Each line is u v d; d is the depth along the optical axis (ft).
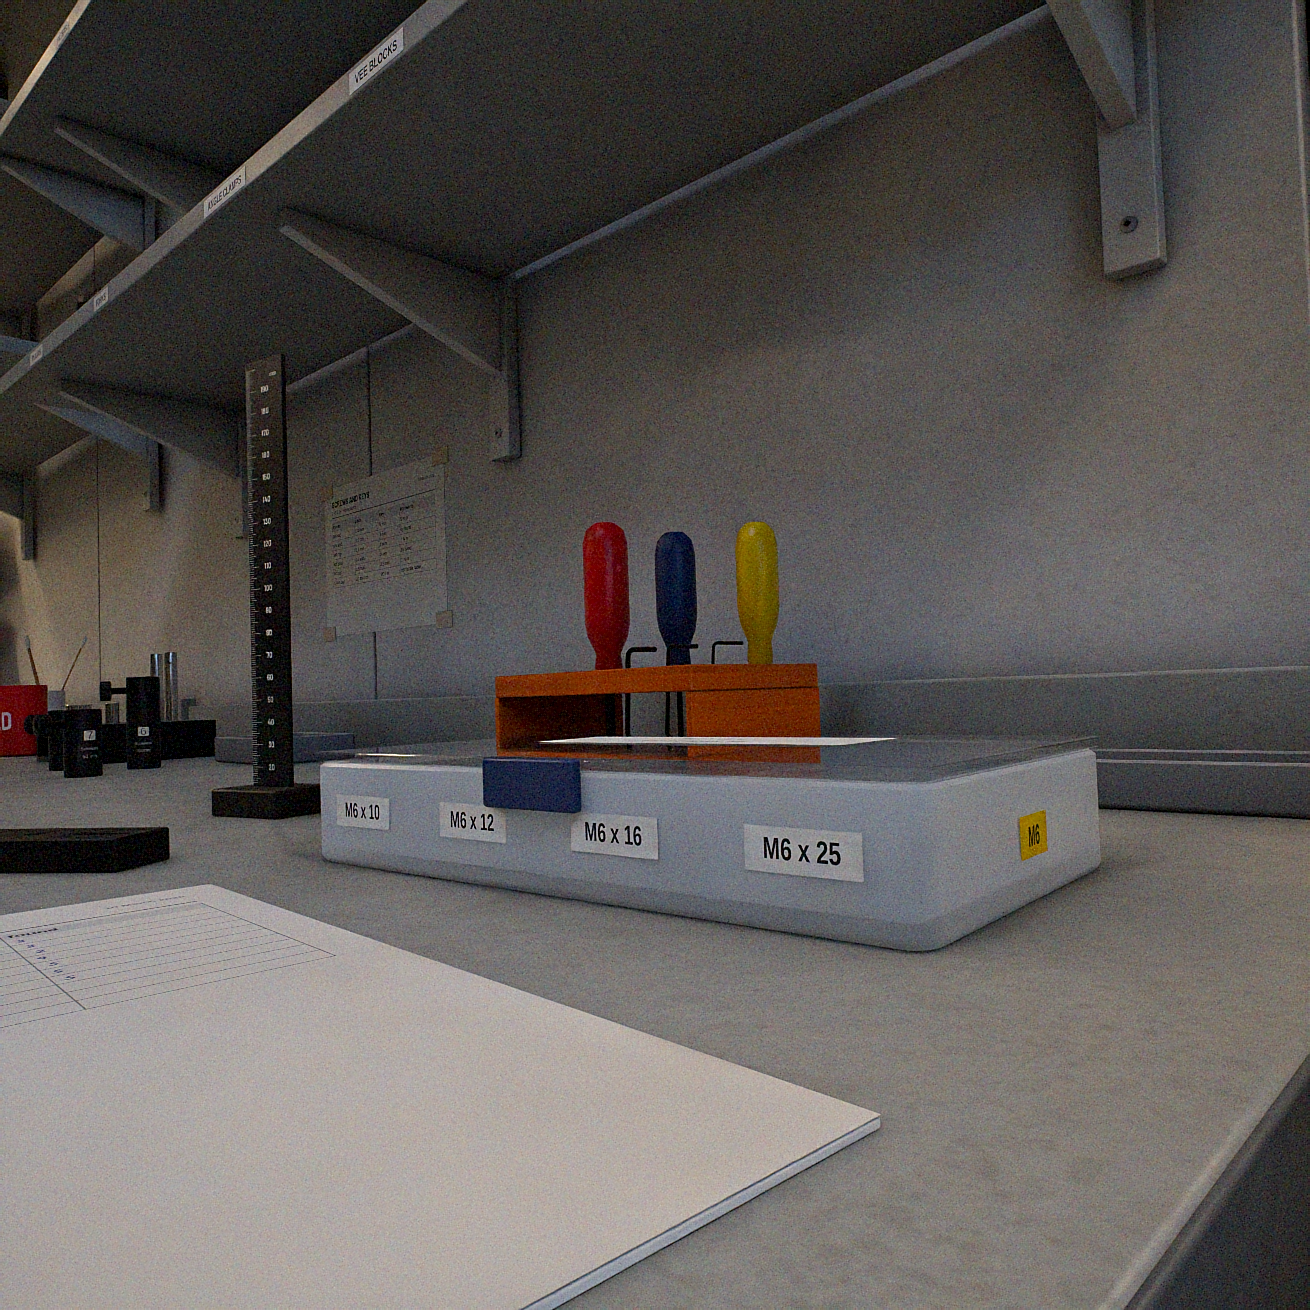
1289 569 1.418
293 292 2.639
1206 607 1.491
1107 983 0.510
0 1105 0.388
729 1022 0.470
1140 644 1.555
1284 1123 0.361
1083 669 1.615
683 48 1.692
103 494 4.806
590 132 1.935
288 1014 0.489
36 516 5.551
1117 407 1.580
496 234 2.347
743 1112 0.358
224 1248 0.280
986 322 1.731
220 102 3.256
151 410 3.467
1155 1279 0.263
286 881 0.885
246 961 0.593
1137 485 1.559
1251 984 0.501
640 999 0.510
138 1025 0.480
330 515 3.297
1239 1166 0.323
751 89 1.814
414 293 2.417
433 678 2.885
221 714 3.693
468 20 1.605
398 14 2.867
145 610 4.428
